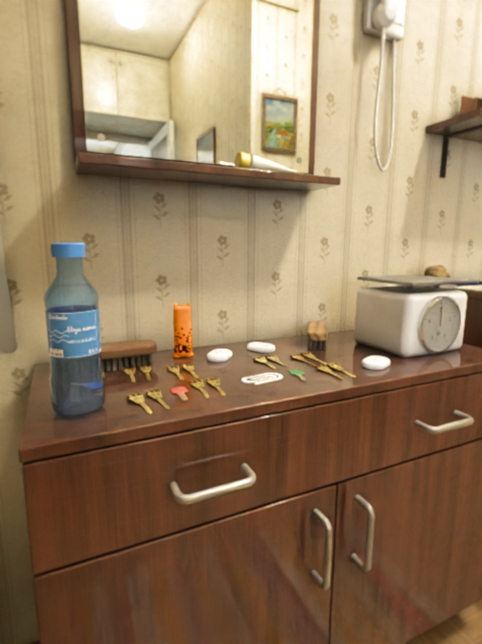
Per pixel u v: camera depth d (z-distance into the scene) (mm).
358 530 655
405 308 730
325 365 684
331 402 589
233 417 517
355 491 637
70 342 465
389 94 949
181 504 505
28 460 418
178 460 493
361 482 640
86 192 703
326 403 585
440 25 981
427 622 786
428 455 706
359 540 660
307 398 564
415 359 745
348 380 627
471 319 923
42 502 431
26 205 667
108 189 718
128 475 468
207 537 530
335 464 609
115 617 491
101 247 729
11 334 668
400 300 738
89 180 702
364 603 693
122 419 482
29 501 425
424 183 1043
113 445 459
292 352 790
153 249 770
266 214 861
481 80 1071
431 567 761
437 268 1008
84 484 447
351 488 632
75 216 702
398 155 991
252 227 852
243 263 857
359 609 690
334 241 950
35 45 637
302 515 597
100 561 470
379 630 724
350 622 685
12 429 714
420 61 973
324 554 583
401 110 972
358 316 846
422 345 750
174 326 739
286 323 929
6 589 755
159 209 762
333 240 948
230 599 564
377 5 856
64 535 447
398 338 749
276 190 862
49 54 647
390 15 845
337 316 991
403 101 970
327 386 599
